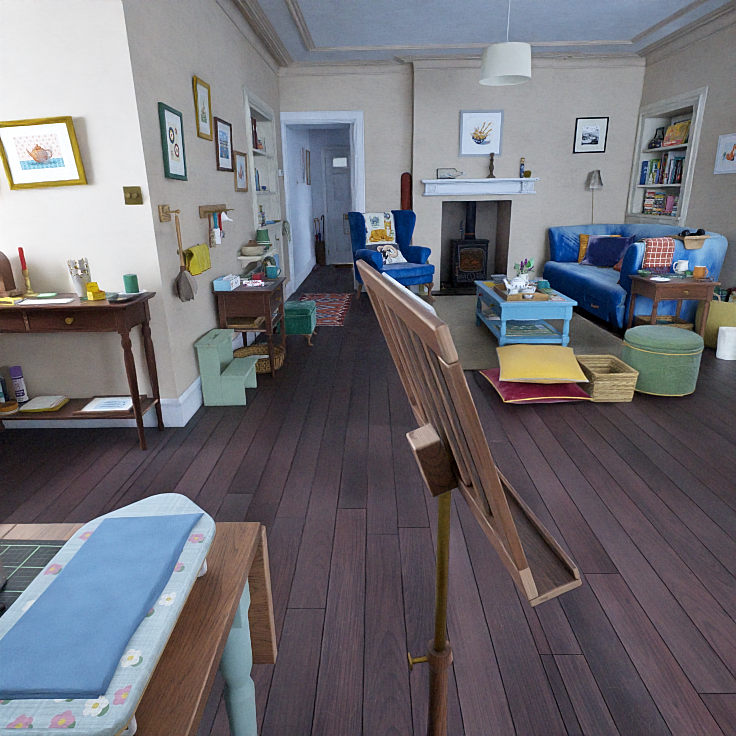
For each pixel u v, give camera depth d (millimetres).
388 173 6682
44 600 627
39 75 2505
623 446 2718
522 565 491
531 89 6208
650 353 3248
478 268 7131
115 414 2726
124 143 2595
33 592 642
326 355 4346
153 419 3039
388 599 1724
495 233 7450
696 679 1423
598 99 6313
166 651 644
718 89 4900
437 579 754
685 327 4238
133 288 2695
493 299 4278
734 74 4681
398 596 1736
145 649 558
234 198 4308
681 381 3237
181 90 3141
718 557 1891
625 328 5014
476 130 6337
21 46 2467
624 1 4331
